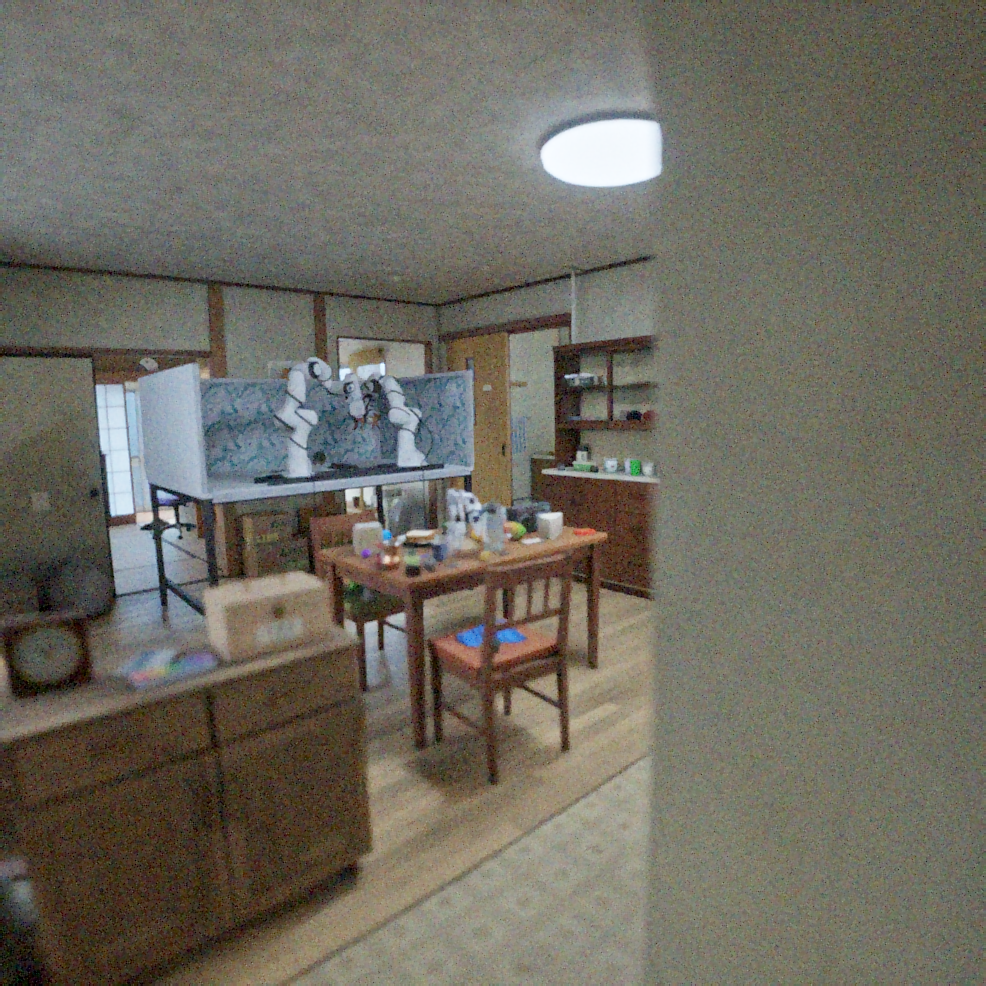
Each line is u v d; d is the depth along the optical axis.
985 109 0.553
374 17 1.616
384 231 3.669
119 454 7.645
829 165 0.666
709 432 0.811
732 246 0.761
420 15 1.615
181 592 3.882
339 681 1.625
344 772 1.649
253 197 2.991
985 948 0.612
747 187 0.738
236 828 1.457
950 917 0.637
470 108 2.163
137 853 1.303
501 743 2.458
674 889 0.918
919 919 0.662
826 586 0.717
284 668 1.521
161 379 3.668
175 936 1.366
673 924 0.925
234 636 1.508
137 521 7.940
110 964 1.271
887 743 0.678
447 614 4.061
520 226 3.641
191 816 1.380
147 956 1.327
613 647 3.428
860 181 0.644
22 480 4.084
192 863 1.386
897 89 0.606
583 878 1.712
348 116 2.192
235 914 1.479
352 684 1.652
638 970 1.402
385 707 2.784
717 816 0.852
